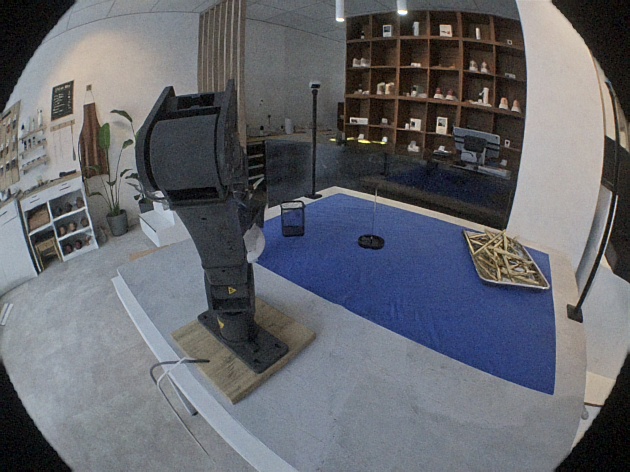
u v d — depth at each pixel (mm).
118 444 766
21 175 1631
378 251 816
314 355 466
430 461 270
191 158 201
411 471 261
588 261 730
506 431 280
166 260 746
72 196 2285
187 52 2754
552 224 856
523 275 676
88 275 1964
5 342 880
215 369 406
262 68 3679
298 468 277
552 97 682
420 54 2586
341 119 5413
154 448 819
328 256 781
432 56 2327
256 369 403
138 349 1342
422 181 1254
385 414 354
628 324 421
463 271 711
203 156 202
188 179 213
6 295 1384
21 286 1603
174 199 257
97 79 2044
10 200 1358
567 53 511
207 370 402
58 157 2010
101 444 719
